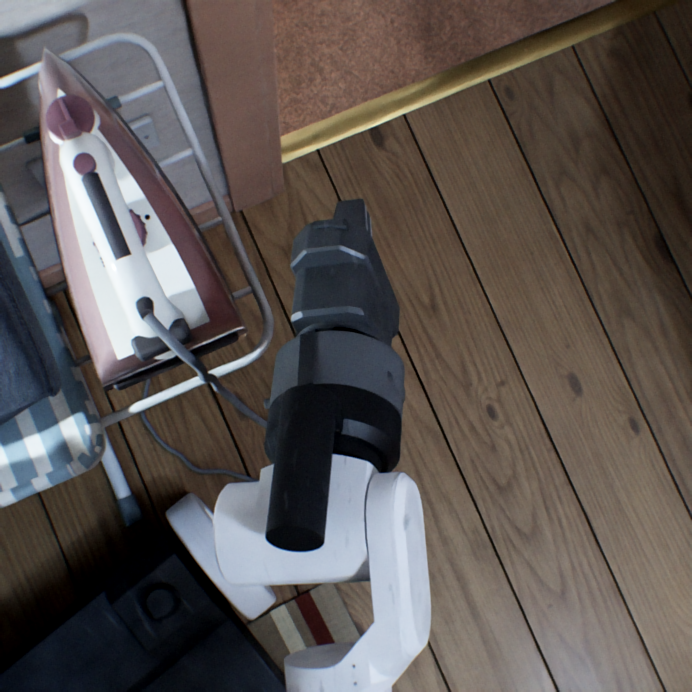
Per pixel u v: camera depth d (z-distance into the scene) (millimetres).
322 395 726
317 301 796
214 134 1549
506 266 1907
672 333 1905
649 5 1972
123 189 895
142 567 1622
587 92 1952
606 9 1968
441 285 1897
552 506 1859
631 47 1966
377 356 778
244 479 1835
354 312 789
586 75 1958
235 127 1512
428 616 750
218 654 1641
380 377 772
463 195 1919
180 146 1538
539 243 1914
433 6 1958
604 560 1853
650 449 1879
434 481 1856
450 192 1918
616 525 1861
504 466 1864
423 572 747
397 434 770
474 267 1905
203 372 846
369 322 802
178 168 1618
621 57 1963
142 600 1603
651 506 1867
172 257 890
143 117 1384
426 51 1947
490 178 1925
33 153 1356
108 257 814
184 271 889
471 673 1820
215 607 1617
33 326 907
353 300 791
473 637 1827
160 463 1839
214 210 1846
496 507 1855
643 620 1843
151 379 1856
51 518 1820
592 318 1902
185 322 847
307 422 713
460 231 1911
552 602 1840
